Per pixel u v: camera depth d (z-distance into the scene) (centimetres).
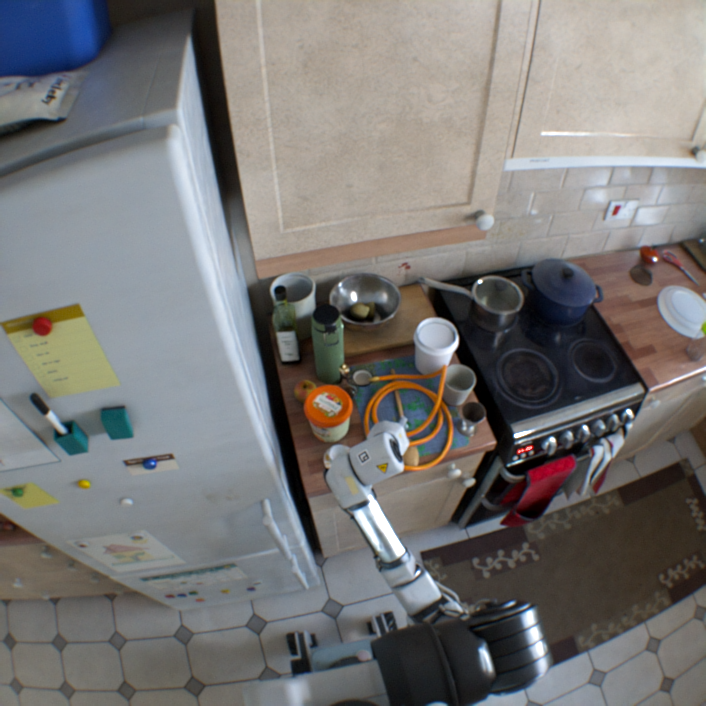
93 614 166.6
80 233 38.7
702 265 166.5
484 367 138.2
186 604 159.7
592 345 143.3
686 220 166.6
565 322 145.7
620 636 161.5
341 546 169.9
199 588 142.6
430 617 77.3
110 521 86.6
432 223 96.2
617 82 77.2
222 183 98.4
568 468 135.8
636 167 137.6
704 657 147.1
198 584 137.8
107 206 37.7
